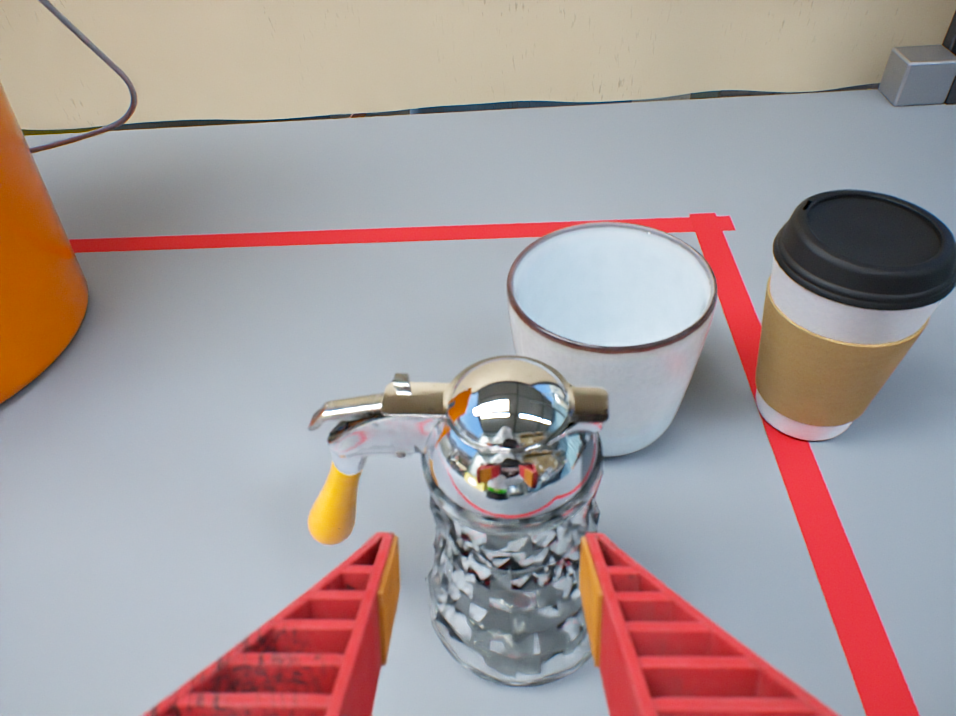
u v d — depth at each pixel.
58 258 0.397
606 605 0.130
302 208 0.514
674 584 0.273
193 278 0.458
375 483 0.322
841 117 0.549
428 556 0.291
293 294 0.436
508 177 0.522
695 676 0.111
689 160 0.519
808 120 0.550
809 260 0.254
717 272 0.416
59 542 0.312
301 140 0.600
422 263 0.449
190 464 0.340
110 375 0.393
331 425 0.351
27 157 0.376
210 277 0.457
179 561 0.300
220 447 0.346
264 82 0.614
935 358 0.350
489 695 0.248
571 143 0.554
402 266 0.448
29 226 0.368
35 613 0.287
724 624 0.260
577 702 0.244
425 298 0.421
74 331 0.414
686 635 0.121
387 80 0.610
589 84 0.598
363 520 0.307
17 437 0.363
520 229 0.468
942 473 0.300
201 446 0.348
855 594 0.264
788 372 0.290
